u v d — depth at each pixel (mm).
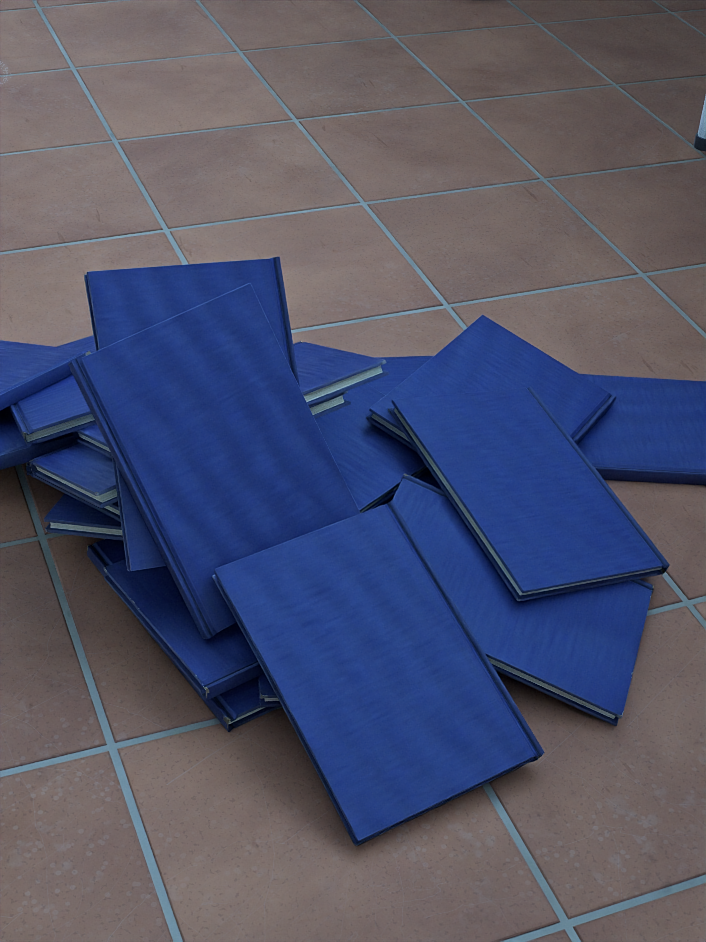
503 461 1033
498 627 926
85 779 851
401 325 1269
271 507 919
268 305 945
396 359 1190
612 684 918
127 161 1496
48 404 1042
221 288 934
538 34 1844
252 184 1466
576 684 909
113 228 1379
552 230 1423
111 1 1859
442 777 844
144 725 887
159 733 884
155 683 915
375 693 865
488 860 820
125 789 848
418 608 902
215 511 905
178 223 1394
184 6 1855
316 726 847
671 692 933
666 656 959
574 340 1264
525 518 993
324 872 808
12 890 787
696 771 881
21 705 894
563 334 1271
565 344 1258
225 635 907
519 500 1006
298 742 883
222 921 779
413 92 1673
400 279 1331
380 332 1258
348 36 1801
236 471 913
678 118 1658
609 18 1906
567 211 1457
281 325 948
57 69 1676
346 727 850
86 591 979
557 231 1422
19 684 908
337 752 841
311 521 929
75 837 817
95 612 963
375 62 1739
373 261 1355
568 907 798
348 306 1289
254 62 1719
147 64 1698
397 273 1340
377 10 1880
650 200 1488
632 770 879
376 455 1038
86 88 1637
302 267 1339
